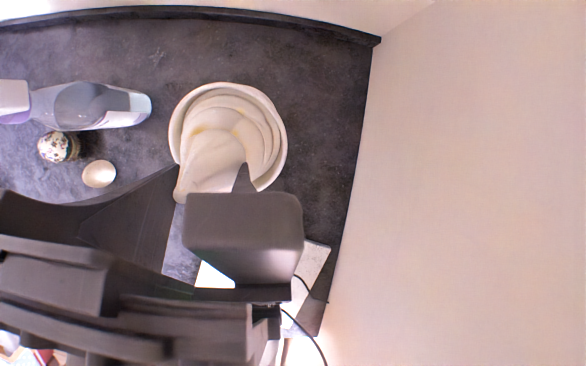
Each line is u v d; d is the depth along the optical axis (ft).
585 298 0.218
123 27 1.002
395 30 0.983
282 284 0.259
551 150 0.328
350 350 1.067
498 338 0.365
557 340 0.241
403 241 0.821
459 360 0.447
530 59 0.364
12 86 0.334
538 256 0.330
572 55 0.267
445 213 0.629
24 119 0.436
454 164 0.614
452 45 0.620
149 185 0.356
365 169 1.234
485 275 0.451
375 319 0.906
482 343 0.401
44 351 4.156
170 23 1.044
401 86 0.931
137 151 1.162
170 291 0.186
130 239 0.298
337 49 1.196
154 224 0.372
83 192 1.154
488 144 0.495
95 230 0.224
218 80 1.151
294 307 1.456
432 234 0.672
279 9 0.998
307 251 1.373
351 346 1.066
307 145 1.287
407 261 0.776
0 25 0.738
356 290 1.140
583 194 0.257
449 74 0.642
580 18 0.235
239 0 0.928
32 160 1.049
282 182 1.312
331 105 1.258
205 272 1.317
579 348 0.199
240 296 0.245
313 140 1.286
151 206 0.363
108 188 1.176
